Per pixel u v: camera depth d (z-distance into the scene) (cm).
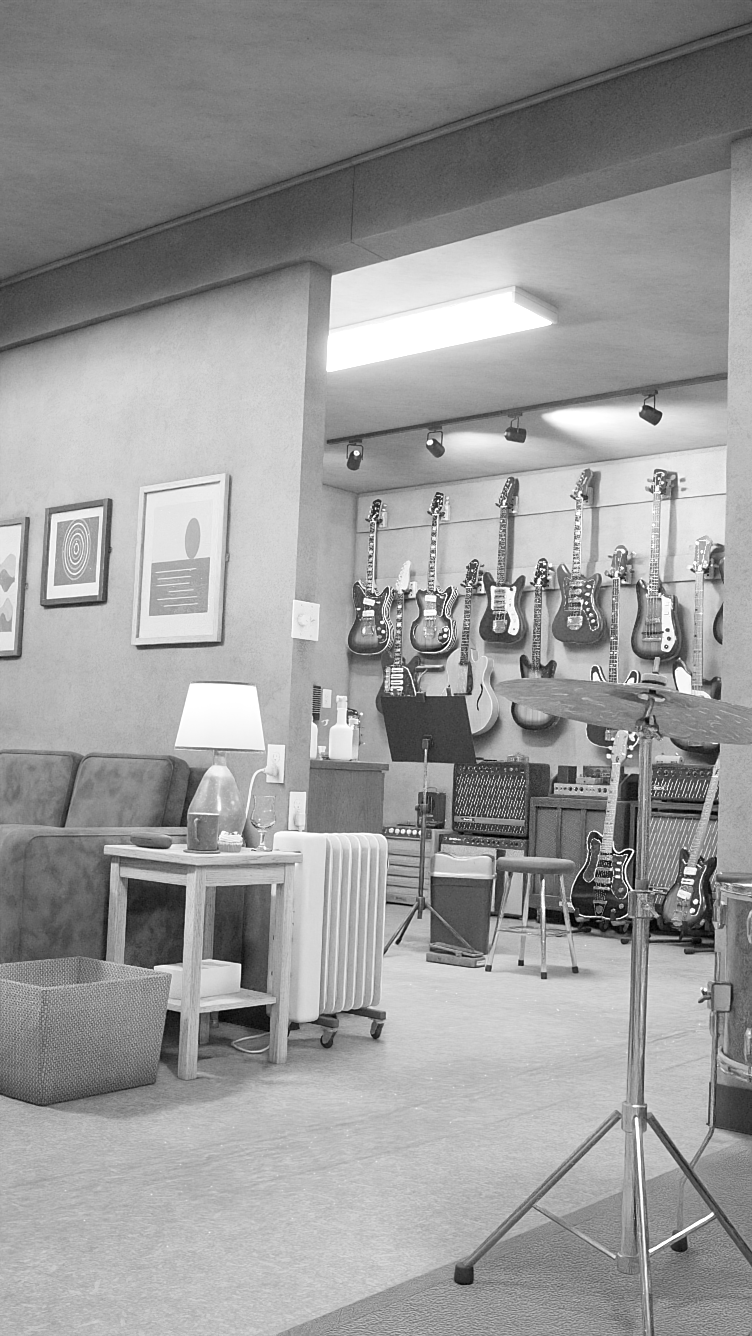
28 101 374.8
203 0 321.3
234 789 368.8
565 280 495.1
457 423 696.6
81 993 309.6
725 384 614.5
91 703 470.0
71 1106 304.3
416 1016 438.2
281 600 414.0
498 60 343.4
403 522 864.3
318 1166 266.5
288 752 407.5
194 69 354.2
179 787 407.8
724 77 325.0
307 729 414.0
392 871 815.0
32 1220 227.1
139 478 462.8
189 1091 323.7
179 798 407.8
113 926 358.8
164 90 366.0
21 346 515.3
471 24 327.1
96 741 466.6
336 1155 274.8
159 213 449.5
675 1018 453.2
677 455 743.3
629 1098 192.6
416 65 347.7
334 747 446.9
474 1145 286.5
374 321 546.6
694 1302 201.1
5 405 519.0
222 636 429.7
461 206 375.2
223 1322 188.6
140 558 455.9
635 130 340.3
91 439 482.0
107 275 477.4
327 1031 380.3
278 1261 213.5
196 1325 187.1
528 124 362.3
